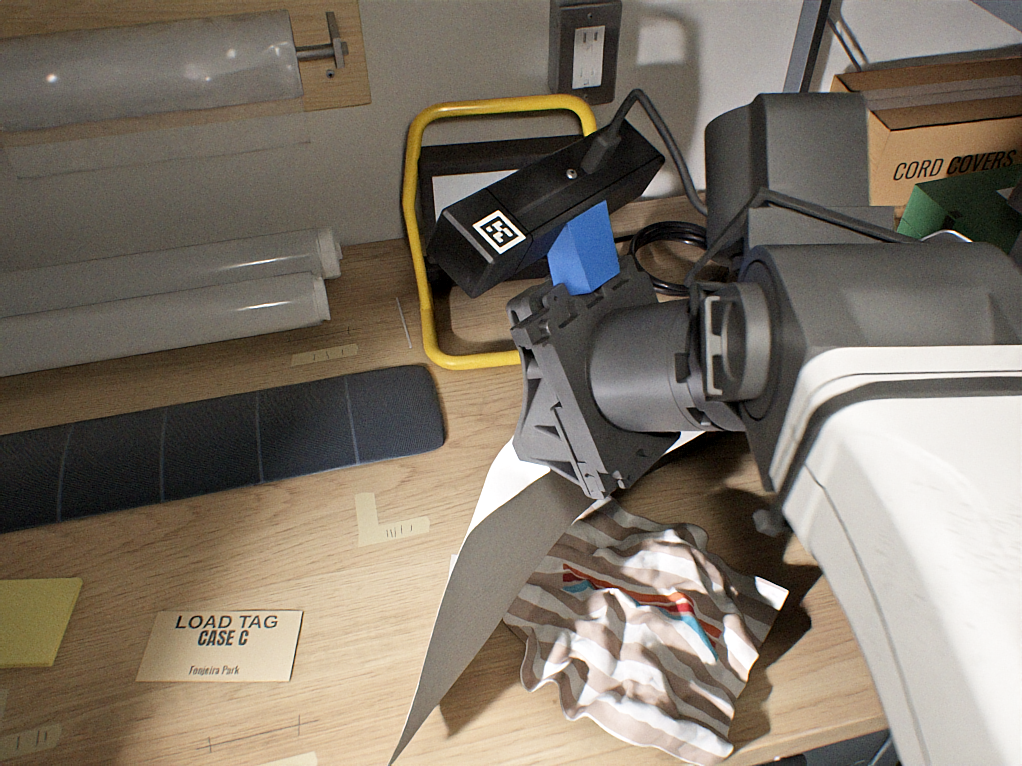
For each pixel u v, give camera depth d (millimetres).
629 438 387
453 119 998
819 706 641
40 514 761
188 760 615
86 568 730
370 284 1003
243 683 656
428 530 756
